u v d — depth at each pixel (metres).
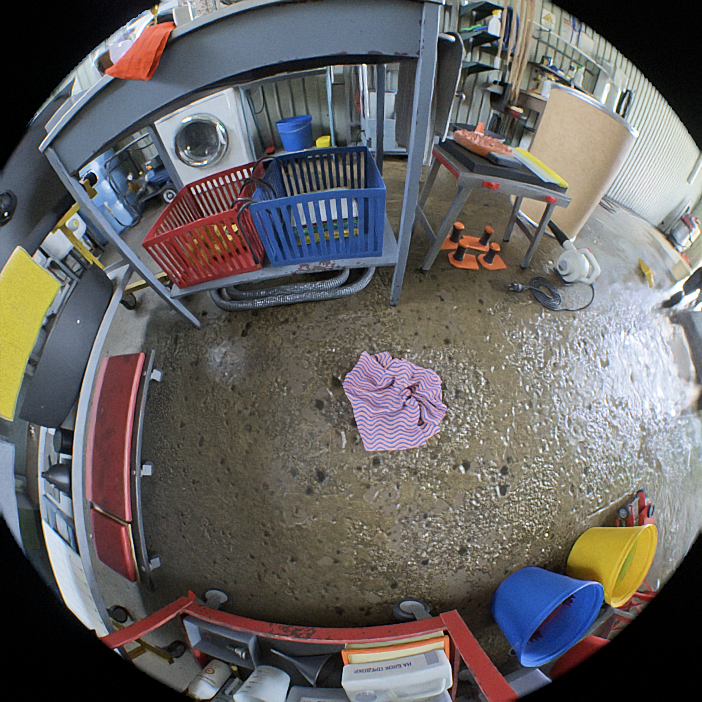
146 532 0.435
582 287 0.864
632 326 0.746
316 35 0.133
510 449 0.574
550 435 0.577
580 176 0.650
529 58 0.592
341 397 0.678
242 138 1.147
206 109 0.821
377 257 0.636
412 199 0.434
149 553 0.395
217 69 0.147
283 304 0.820
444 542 0.468
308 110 1.309
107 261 1.171
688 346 0.635
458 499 0.525
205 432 0.627
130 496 0.426
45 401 0.251
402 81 0.352
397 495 0.545
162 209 1.409
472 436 0.605
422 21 0.105
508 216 1.110
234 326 0.801
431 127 0.334
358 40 0.146
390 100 0.967
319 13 0.096
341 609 0.375
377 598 0.394
